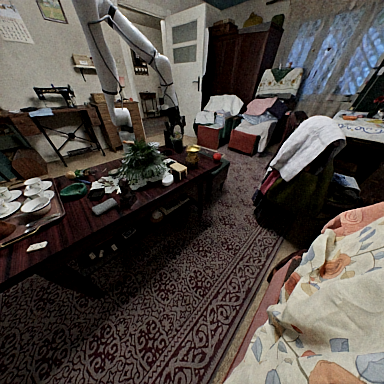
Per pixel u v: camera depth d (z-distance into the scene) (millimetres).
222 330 714
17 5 1452
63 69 1870
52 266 501
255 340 344
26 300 804
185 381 591
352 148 2119
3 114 1474
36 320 737
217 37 2775
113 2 1889
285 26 2449
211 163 969
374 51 2099
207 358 641
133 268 948
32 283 872
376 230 282
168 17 2329
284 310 288
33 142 1997
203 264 974
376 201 871
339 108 2421
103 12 513
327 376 138
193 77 2563
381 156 1798
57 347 663
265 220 1295
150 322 735
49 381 587
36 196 607
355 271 246
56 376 598
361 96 1851
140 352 653
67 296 821
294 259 564
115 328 716
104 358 638
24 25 1524
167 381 590
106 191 707
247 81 2748
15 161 1653
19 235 477
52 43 1712
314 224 1270
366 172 1957
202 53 2264
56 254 454
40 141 2041
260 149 2243
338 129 637
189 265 968
